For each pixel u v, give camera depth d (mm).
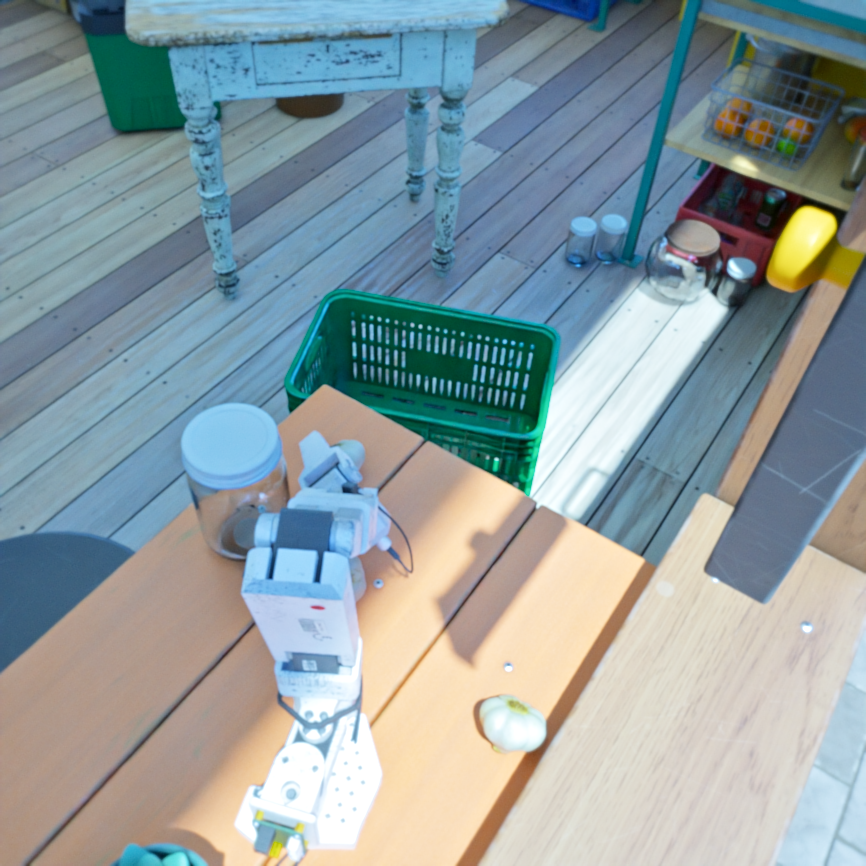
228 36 1810
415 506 780
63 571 961
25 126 2960
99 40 2689
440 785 617
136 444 2041
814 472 219
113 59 2743
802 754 592
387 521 668
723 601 671
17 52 3313
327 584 430
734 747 594
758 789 575
